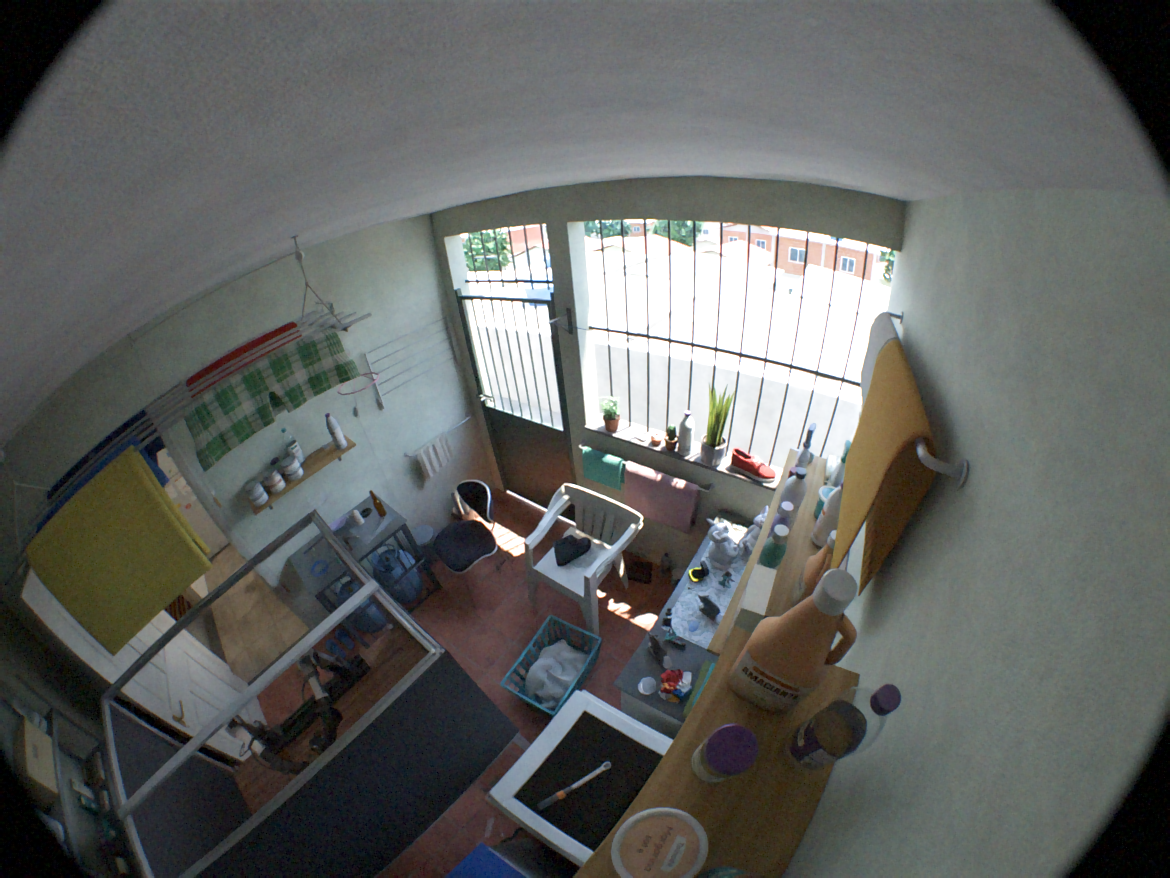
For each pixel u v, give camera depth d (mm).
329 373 899
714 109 286
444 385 2947
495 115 283
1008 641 155
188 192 156
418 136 298
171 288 591
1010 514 218
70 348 306
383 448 2636
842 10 62
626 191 1516
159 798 362
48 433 614
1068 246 112
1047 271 159
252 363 799
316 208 549
